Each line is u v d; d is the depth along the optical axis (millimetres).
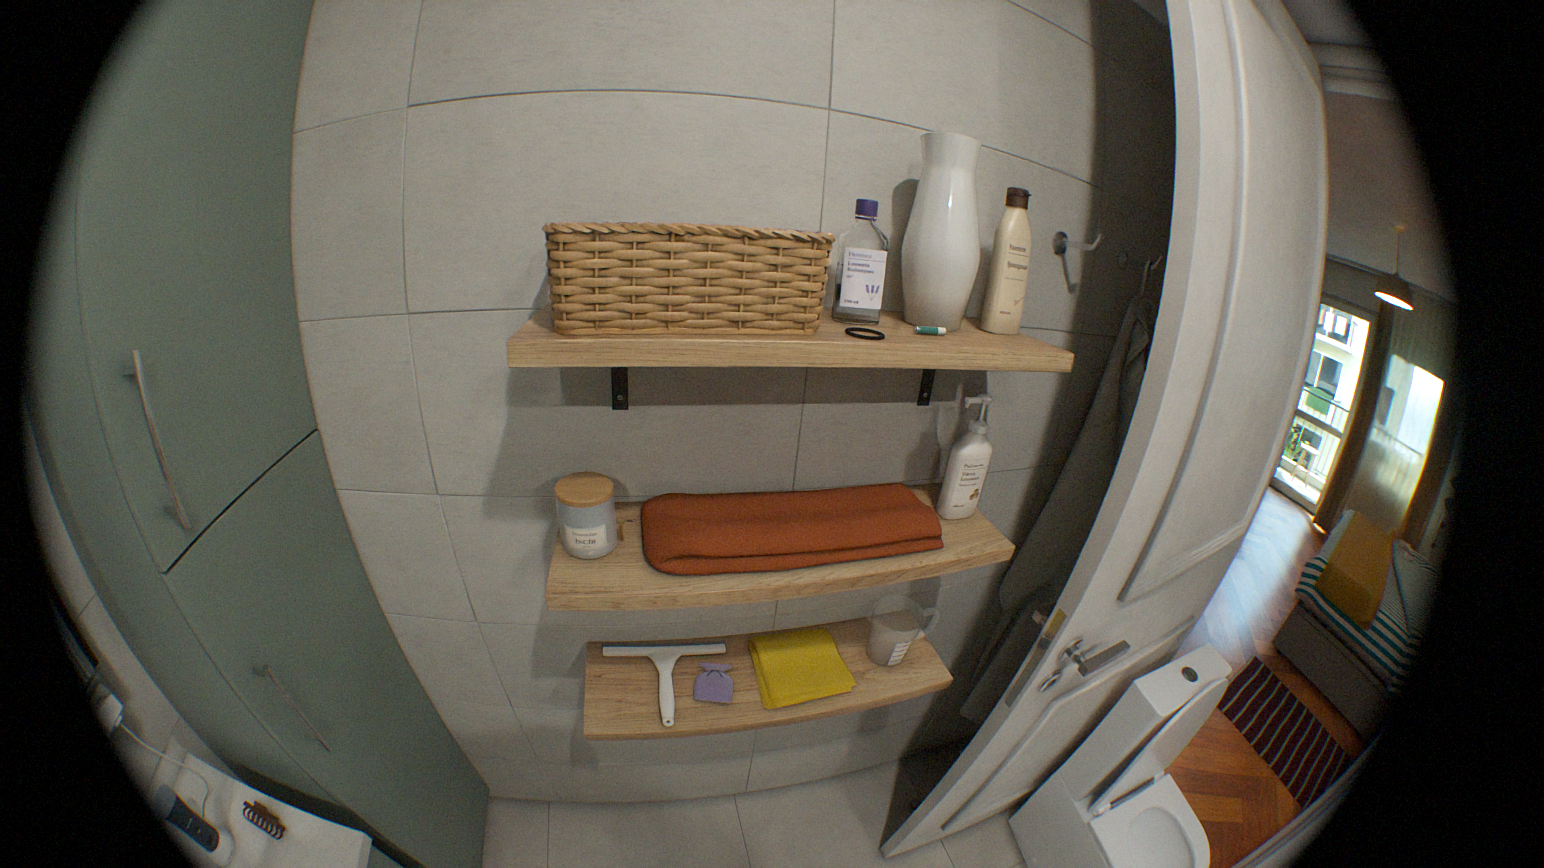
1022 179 690
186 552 269
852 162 636
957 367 531
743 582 597
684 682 787
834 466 810
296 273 515
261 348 446
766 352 480
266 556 425
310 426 574
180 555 260
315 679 466
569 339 439
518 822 992
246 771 357
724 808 1163
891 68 592
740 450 764
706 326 481
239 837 196
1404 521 1077
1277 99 331
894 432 811
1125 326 766
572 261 428
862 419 788
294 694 402
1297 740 708
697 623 884
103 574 187
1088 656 656
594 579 576
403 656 779
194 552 282
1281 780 593
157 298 235
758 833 1079
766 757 1146
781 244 462
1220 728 1039
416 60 458
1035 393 852
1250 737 900
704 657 849
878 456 821
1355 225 1160
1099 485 826
